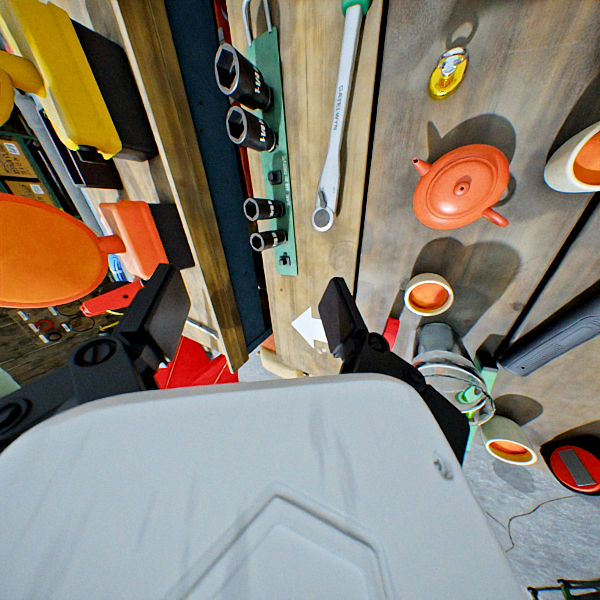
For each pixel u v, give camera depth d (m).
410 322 0.348
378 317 0.377
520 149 0.205
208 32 0.366
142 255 0.407
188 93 0.357
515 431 0.304
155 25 0.290
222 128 0.428
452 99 0.213
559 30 0.167
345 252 0.352
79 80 0.297
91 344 0.057
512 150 0.208
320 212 0.308
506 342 0.294
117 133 0.342
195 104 0.371
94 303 0.628
